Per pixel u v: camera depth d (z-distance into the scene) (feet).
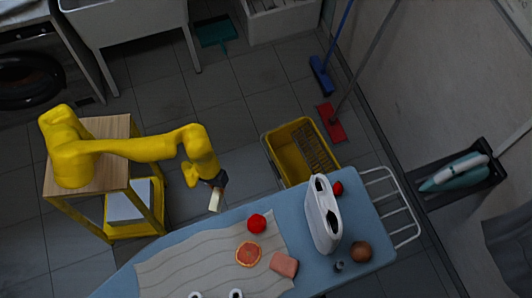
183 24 8.249
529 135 5.220
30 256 7.887
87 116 9.170
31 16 6.651
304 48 10.338
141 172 8.722
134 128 6.406
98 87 8.889
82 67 8.067
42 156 8.719
